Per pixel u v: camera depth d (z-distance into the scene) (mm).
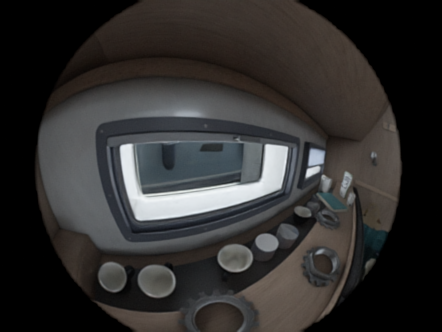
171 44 100
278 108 319
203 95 210
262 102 283
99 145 114
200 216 282
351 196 267
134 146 296
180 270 209
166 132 175
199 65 168
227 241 342
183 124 179
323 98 202
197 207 323
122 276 113
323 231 210
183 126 180
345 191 351
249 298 92
